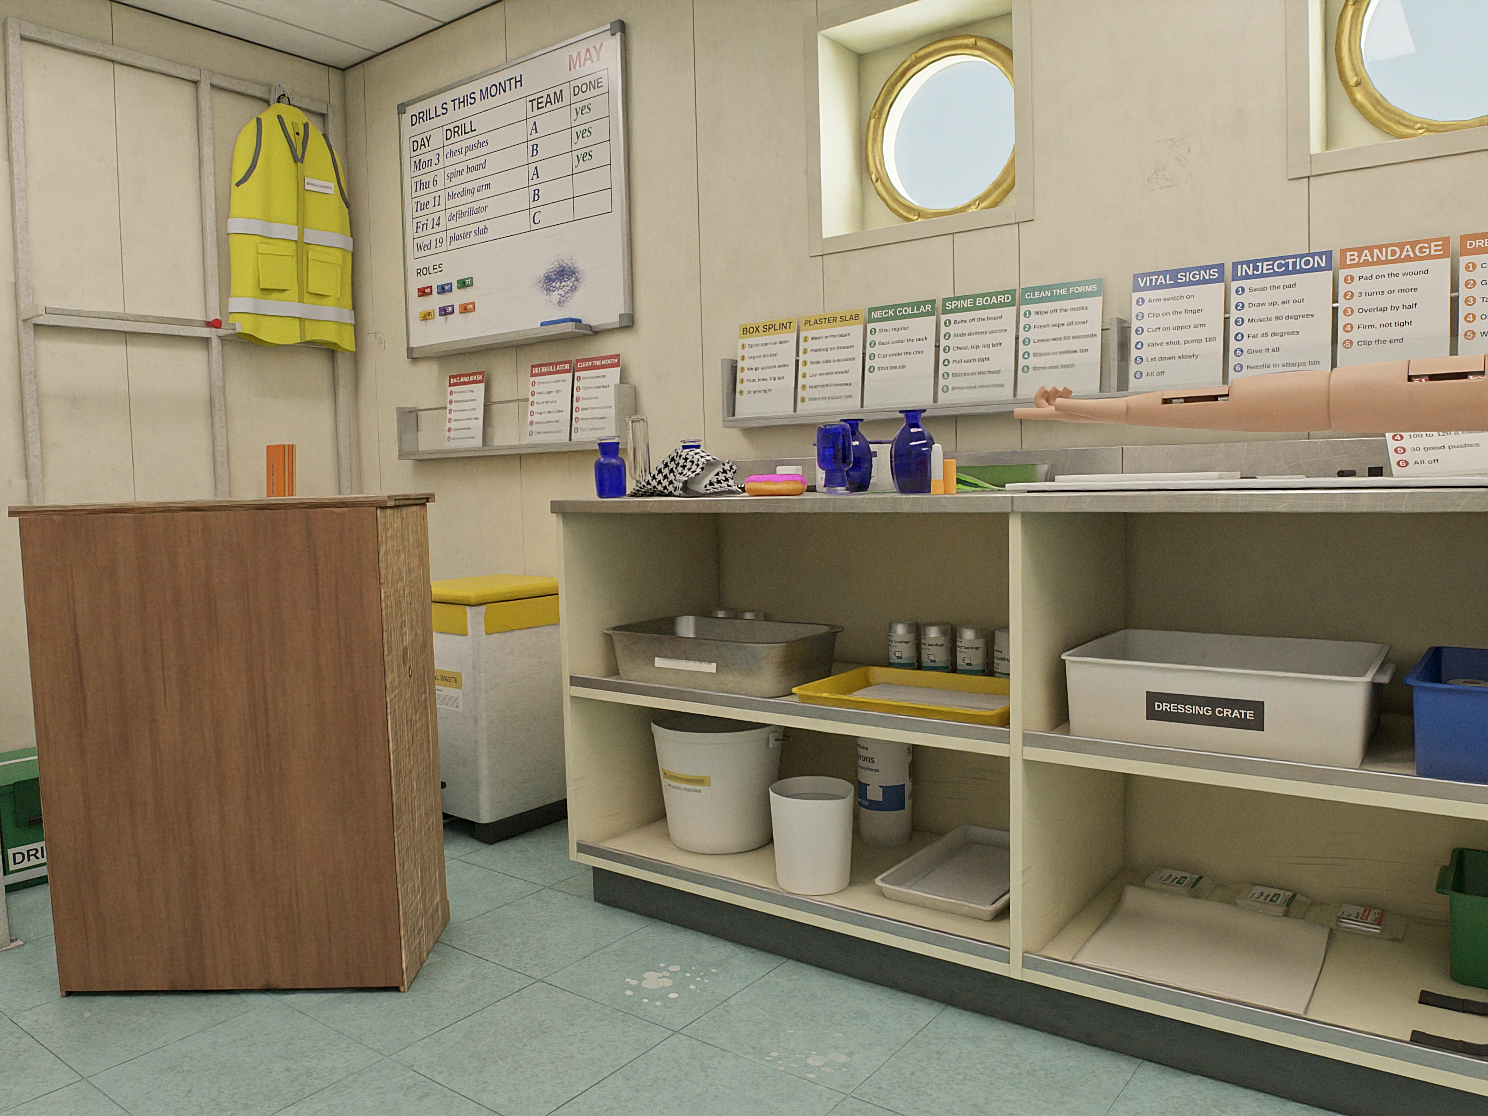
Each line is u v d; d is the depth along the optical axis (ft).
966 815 6.796
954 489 5.139
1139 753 4.585
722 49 7.552
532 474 9.045
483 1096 4.653
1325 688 4.337
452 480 9.681
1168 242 5.862
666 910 6.486
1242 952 5.022
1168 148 5.821
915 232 6.758
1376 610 5.333
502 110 8.866
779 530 7.495
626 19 8.060
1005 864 6.288
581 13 8.329
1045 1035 5.043
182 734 5.501
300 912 5.585
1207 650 5.518
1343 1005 4.502
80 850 5.535
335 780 5.537
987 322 6.431
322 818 5.550
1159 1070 4.700
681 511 5.963
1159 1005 4.607
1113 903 5.698
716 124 7.633
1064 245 6.211
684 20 7.733
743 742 6.516
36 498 8.125
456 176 9.271
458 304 9.375
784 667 6.113
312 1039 5.162
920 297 6.788
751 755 6.556
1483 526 5.029
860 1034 5.114
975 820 6.761
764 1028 5.197
